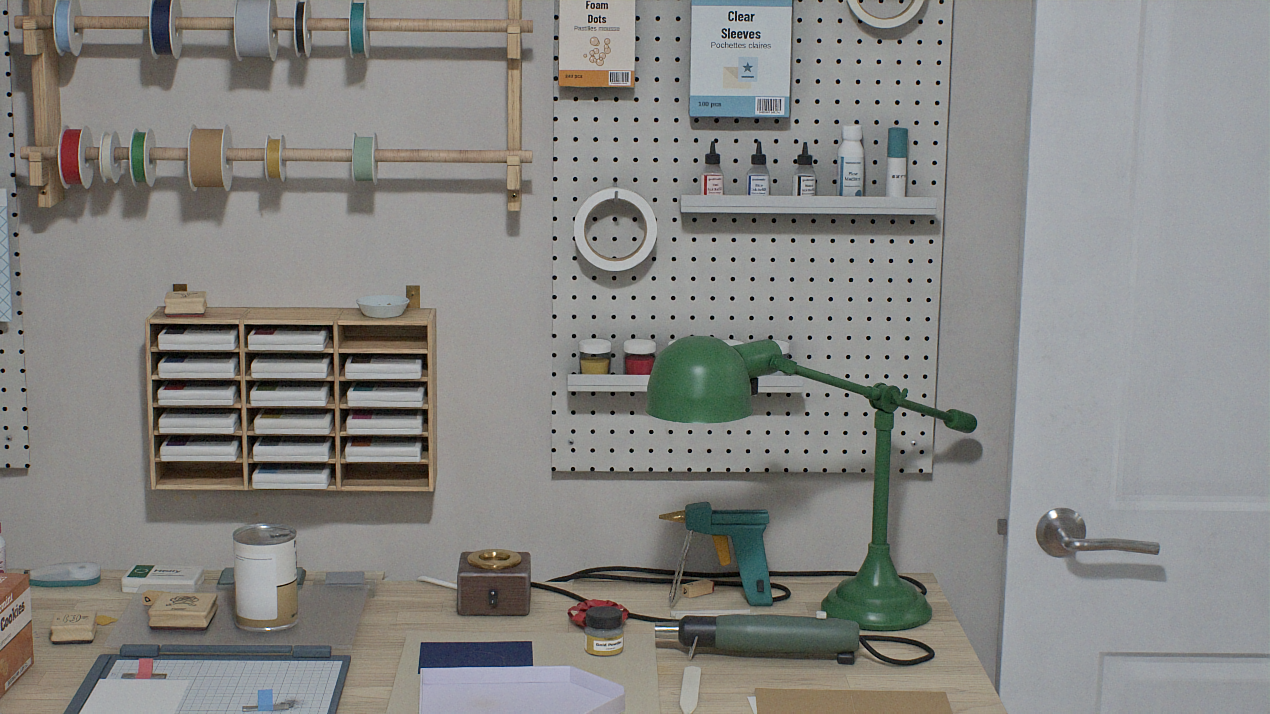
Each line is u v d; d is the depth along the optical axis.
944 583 2.777
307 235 2.653
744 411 2.294
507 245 2.663
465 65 2.612
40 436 2.701
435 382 2.669
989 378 2.718
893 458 2.713
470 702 2.280
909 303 2.669
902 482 2.745
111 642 2.459
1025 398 2.570
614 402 2.687
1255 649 2.638
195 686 2.302
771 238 2.646
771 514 2.750
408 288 2.668
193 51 2.599
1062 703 2.656
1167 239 2.528
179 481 2.649
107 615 2.551
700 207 2.574
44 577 2.648
